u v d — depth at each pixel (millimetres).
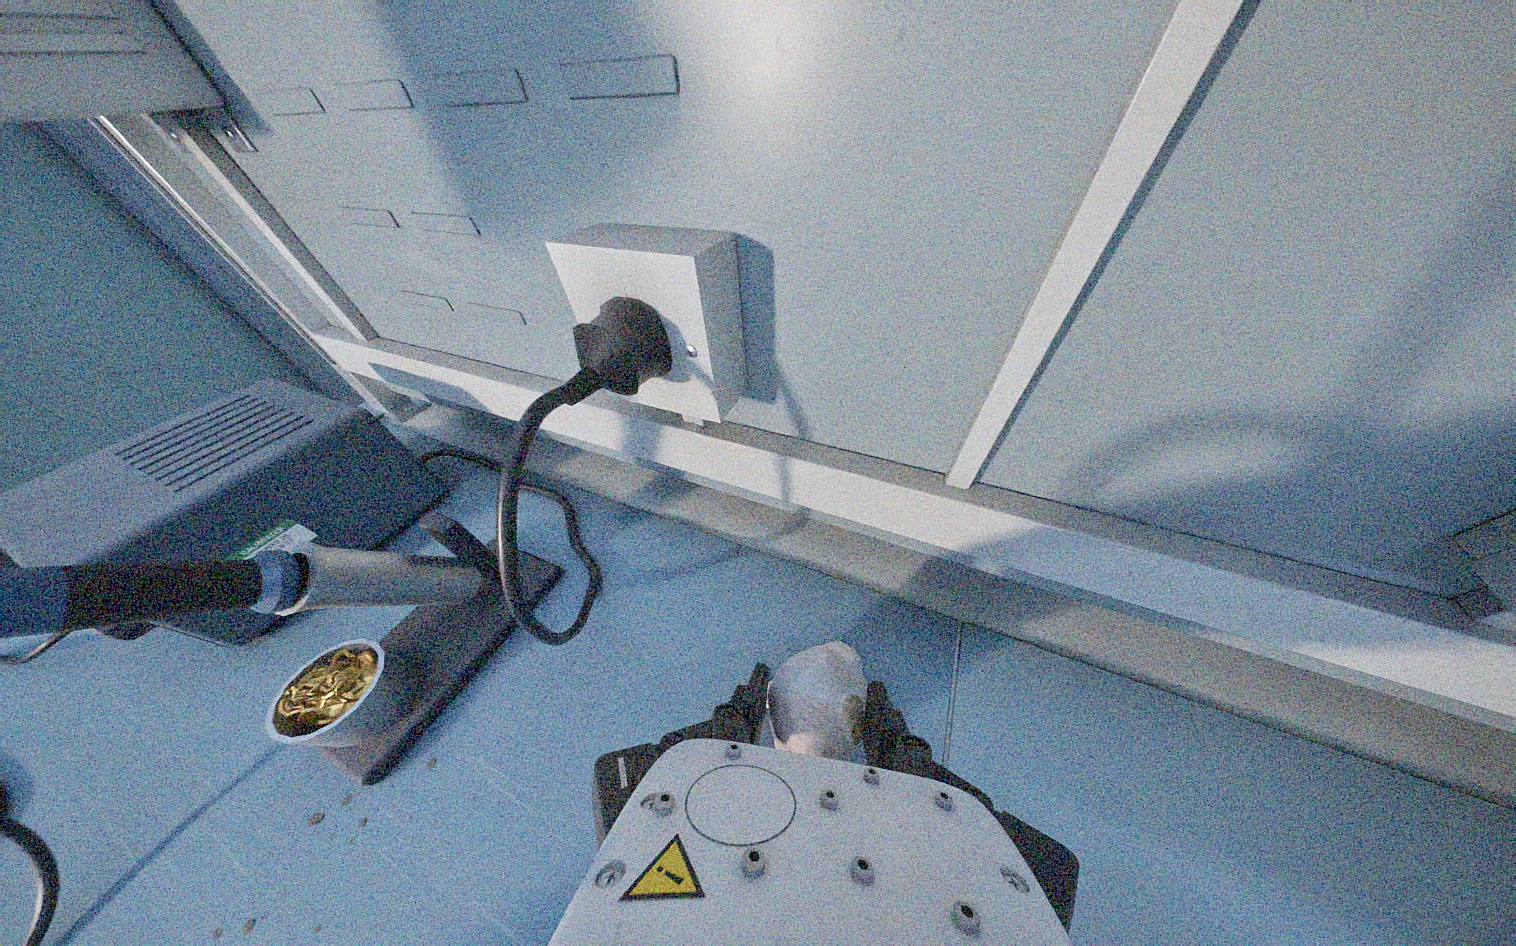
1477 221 87
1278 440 132
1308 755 190
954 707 211
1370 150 86
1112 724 202
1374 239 94
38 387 1100
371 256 260
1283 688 214
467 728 211
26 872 175
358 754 194
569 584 270
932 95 107
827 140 123
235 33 178
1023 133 105
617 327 148
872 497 207
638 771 117
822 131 121
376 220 230
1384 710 204
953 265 133
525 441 129
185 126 226
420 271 251
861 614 248
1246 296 110
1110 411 147
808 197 136
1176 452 148
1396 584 150
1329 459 130
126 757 206
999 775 190
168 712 221
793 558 283
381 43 155
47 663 243
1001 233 122
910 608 250
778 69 115
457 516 317
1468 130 79
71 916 165
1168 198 103
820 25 105
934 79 104
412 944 157
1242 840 170
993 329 143
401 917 163
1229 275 109
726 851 75
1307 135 88
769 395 209
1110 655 229
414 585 202
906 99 109
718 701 216
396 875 172
